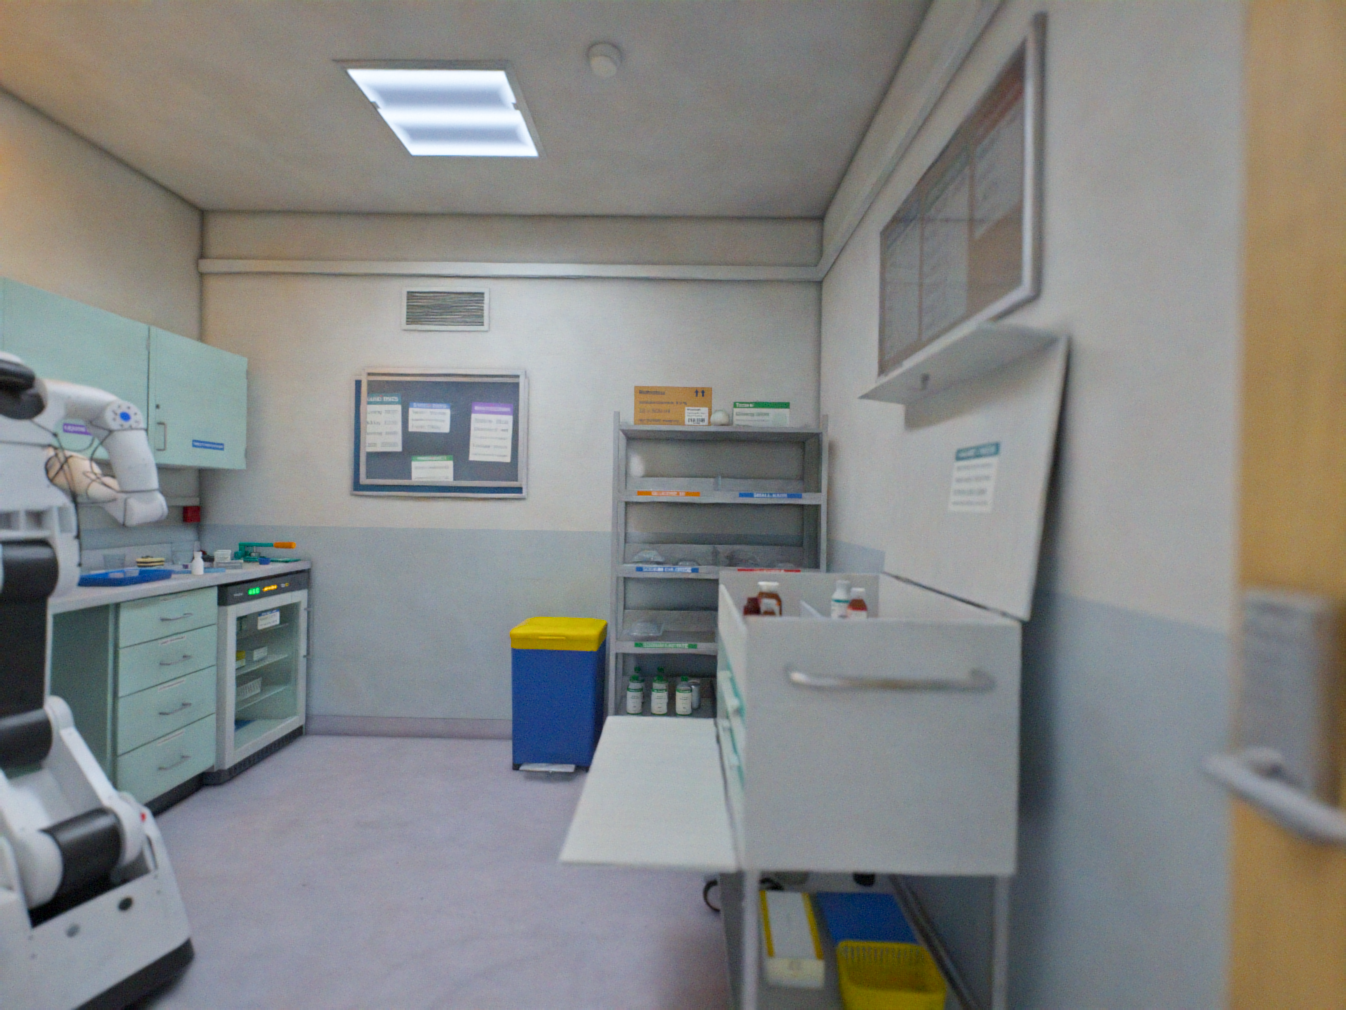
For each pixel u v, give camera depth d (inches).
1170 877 35.72
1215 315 33.37
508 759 119.35
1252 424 23.14
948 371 59.23
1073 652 44.81
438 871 83.13
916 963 56.49
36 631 63.29
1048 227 48.83
